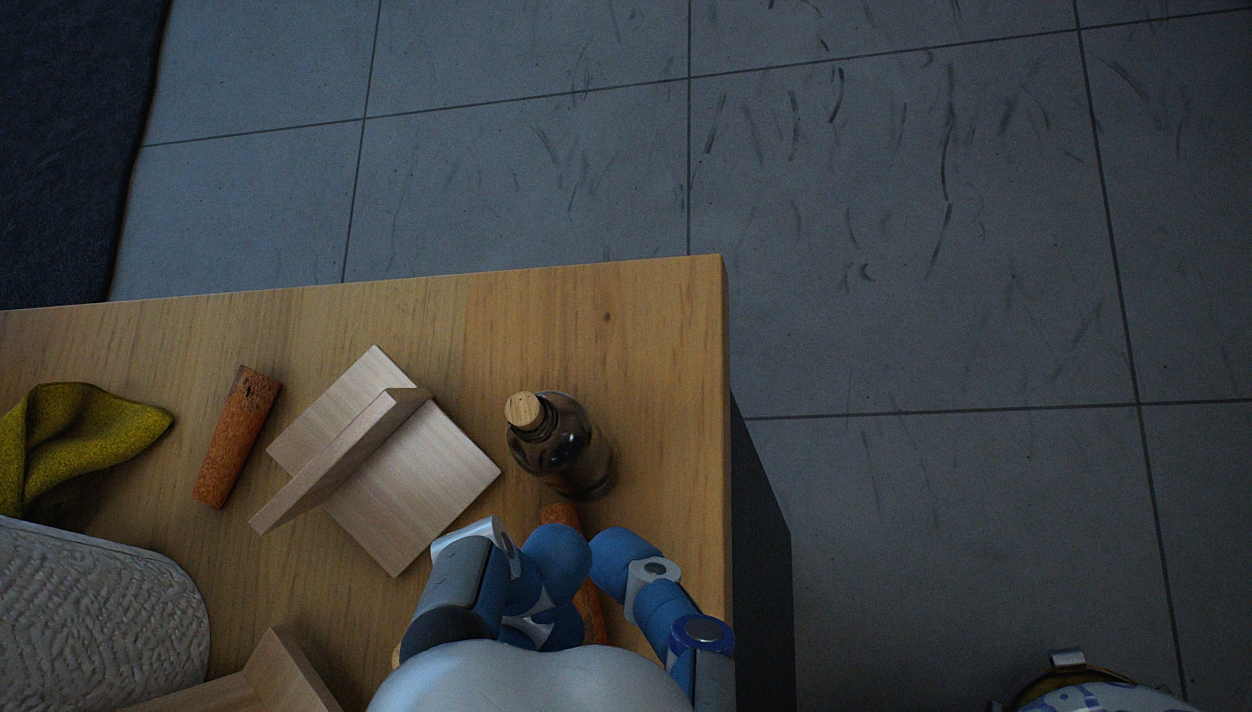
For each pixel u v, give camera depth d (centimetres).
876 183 149.0
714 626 26.6
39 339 61.6
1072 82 146.7
